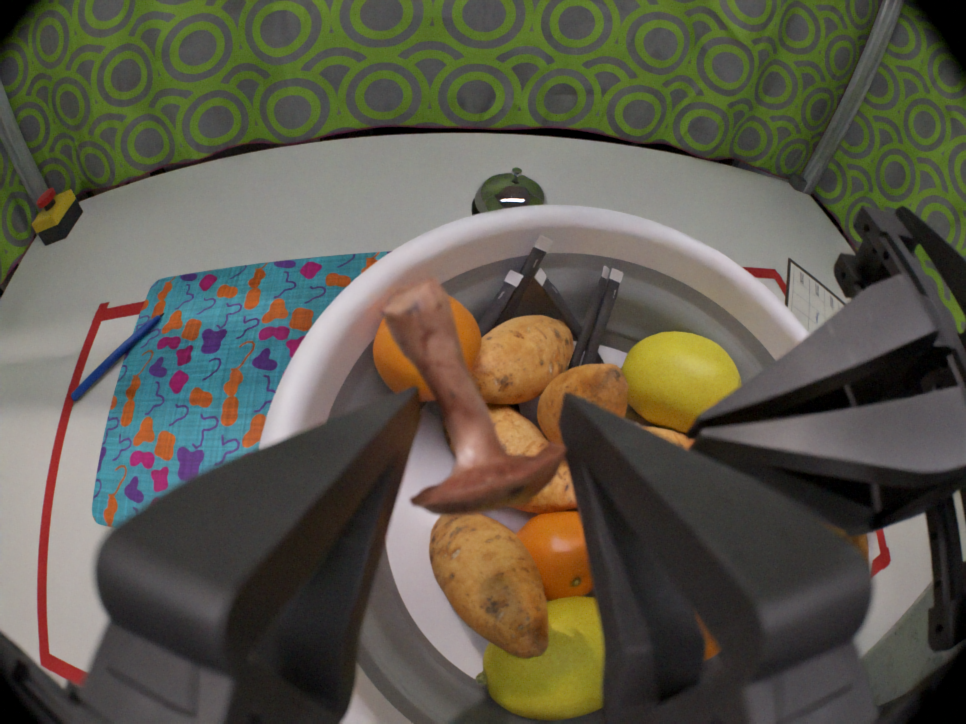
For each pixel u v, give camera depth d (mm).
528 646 150
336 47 416
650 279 291
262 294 358
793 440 66
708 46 433
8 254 349
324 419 202
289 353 326
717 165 598
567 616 177
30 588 166
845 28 314
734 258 451
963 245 279
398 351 195
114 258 381
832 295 443
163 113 412
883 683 154
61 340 310
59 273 365
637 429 74
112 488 241
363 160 492
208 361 315
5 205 313
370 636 163
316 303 356
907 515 60
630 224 266
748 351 269
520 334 256
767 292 245
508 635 153
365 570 67
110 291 352
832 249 521
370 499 77
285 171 475
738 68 442
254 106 464
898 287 63
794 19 352
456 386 89
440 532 214
